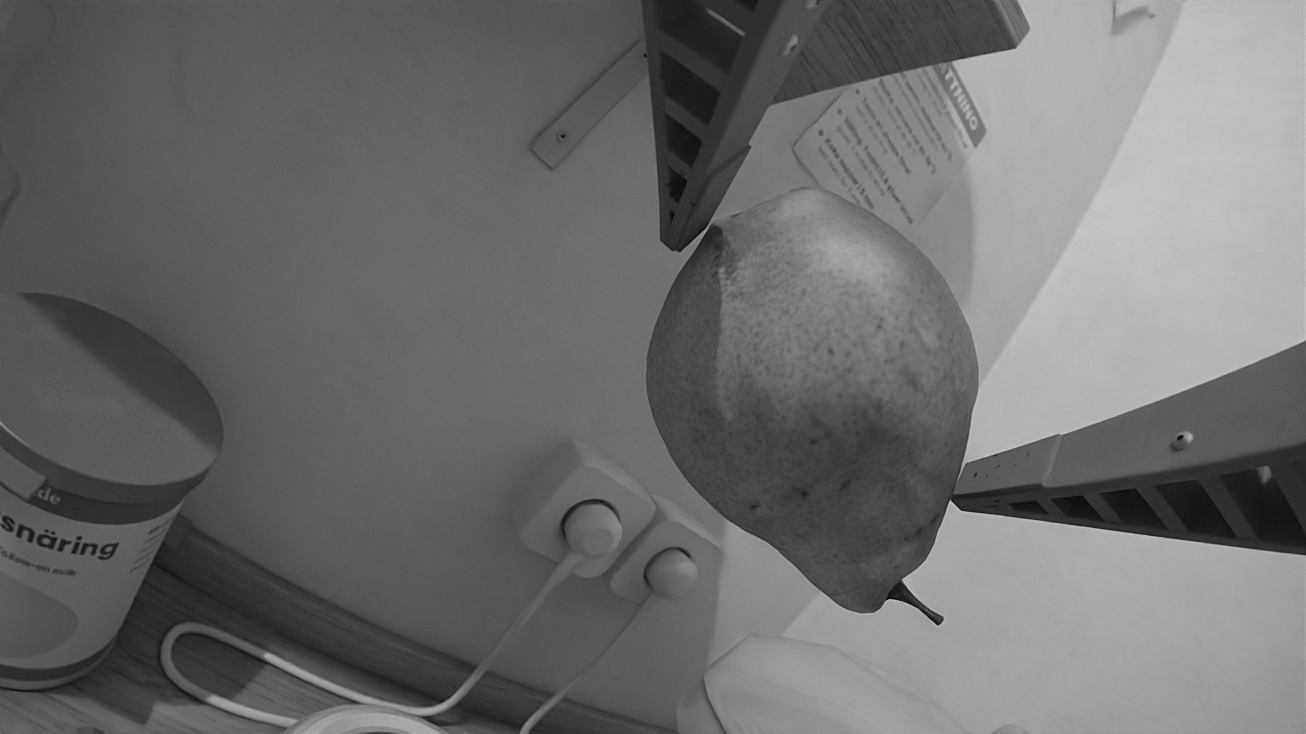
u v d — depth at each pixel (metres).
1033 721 0.322
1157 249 0.469
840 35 0.232
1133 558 0.340
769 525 0.101
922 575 0.476
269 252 0.269
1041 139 0.502
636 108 0.332
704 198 0.092
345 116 0.265
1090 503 0.075
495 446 0.359
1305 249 0.327
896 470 0.087
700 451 0.099
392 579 0.354
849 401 0.083
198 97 0.226
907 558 0.096
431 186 0.298
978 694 0.367
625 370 0.382
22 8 0.140
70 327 0.170
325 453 0.313
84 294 0.223
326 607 0.328
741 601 0.500
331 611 0.329
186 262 0.248
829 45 0.243
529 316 0.344
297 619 0.316
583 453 0.364
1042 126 0.498
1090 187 0.567
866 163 0.413
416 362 0.323
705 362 0.095
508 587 0.394
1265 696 0.207
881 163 0.419
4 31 0.138
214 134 0.236
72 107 0.191
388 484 0.336
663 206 0.100
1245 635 0.241
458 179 0.303
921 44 0.201
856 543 0.095
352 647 0.338
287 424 0.298
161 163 0.227
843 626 0.500
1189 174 0.476
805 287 0.086
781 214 0.094
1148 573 0.324
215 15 0.215
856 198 0.419
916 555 0.097
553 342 0.356
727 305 0.094
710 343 0.094
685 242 0.107
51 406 0.135
